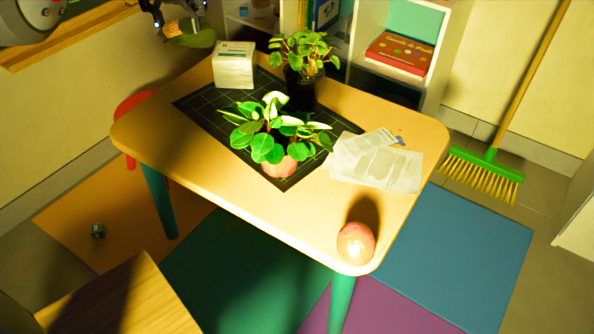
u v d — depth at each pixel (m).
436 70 1.500
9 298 0.412
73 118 1.522
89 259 1.413
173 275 1.381
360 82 1.827
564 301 1.361
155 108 1.176
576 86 1.514
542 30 1.468
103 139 1.672
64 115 1.486
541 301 1.359
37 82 1.355
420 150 1.087
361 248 0.809
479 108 1.784
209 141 1.092
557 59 1.496
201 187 0.987
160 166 1.031
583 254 1.467
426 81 1.500
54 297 1.330
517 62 1.581
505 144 1.806
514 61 1.585
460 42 1.654
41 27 0.329
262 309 1.309
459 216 1.570
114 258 1.418
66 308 0.765
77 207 1.558
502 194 1.605
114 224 1.511
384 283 1.380
